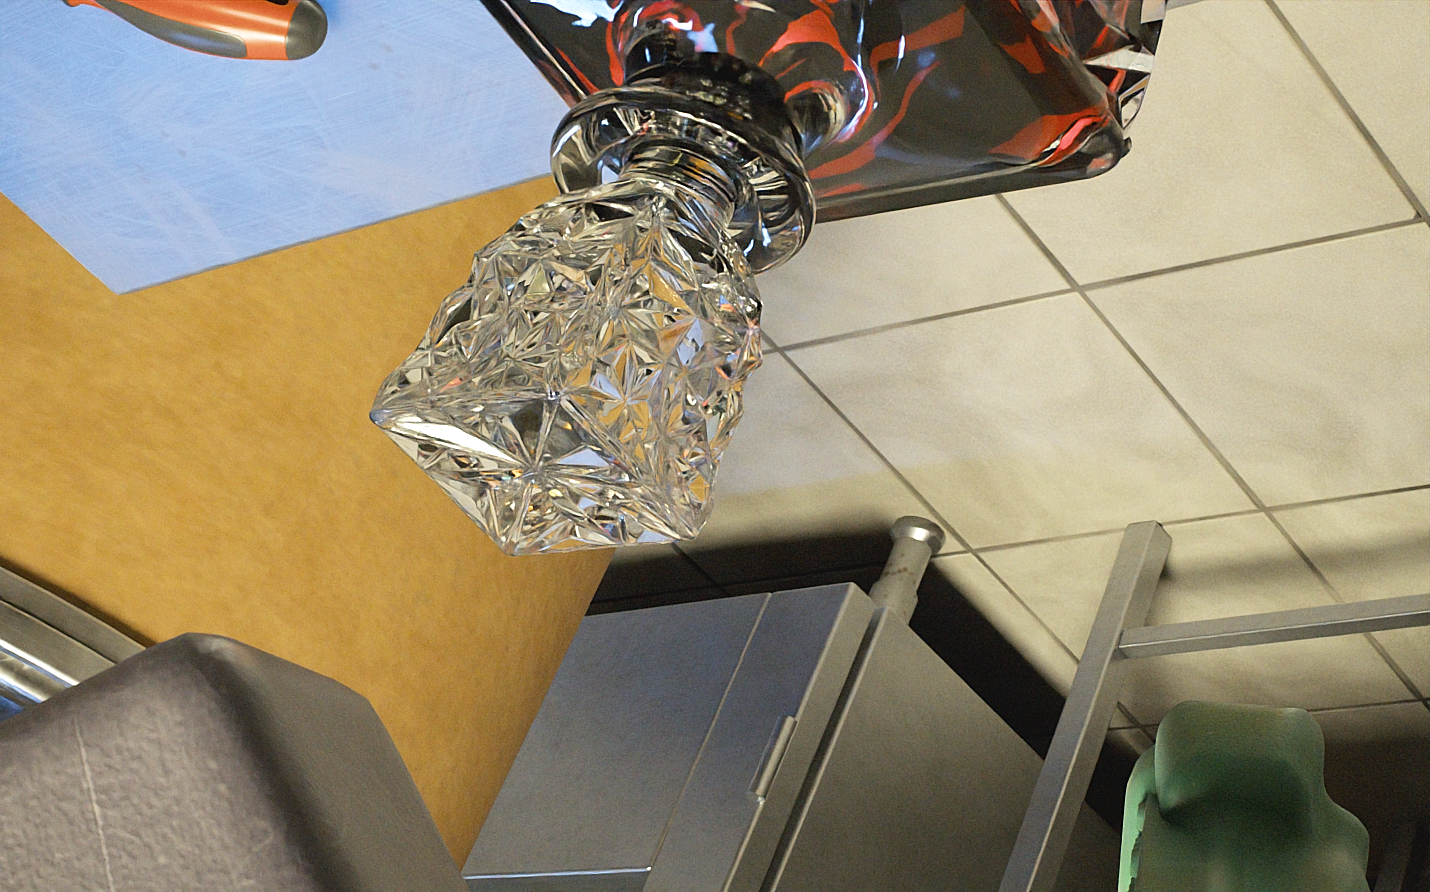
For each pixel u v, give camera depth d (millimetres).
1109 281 2163
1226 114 1968
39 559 1214
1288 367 2173
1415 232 2001
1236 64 1924
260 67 801
